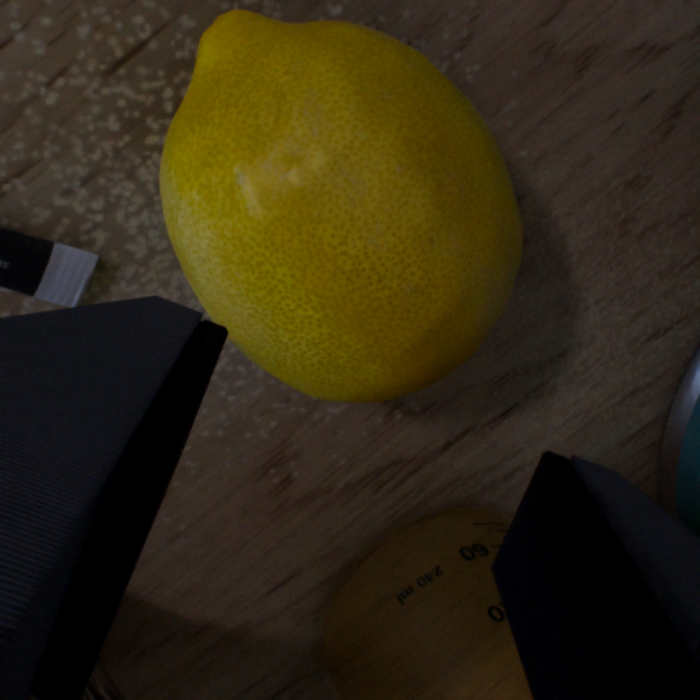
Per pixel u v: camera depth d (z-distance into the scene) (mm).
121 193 215
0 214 207
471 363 273
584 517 65
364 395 196
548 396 290
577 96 251
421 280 179
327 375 190
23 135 202
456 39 232
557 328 281
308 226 173
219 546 265
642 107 261
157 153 214
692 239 287
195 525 259
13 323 55
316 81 176
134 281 225
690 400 305
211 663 281
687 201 280
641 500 71
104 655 265
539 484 74
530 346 279
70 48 199
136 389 52
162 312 70
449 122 182
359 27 187
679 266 289
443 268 180
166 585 263
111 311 65
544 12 238
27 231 211
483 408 282
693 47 259
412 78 181
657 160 270
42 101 201
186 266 190
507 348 276
